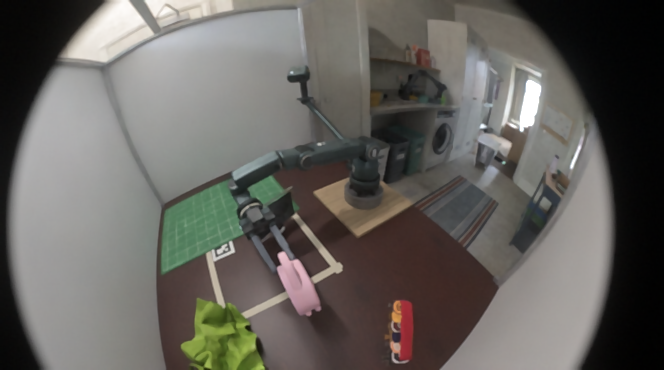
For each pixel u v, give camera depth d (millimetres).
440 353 349
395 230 636
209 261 619
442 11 1146
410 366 346
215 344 379
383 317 446
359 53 933
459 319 395
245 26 559
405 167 2120
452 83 1619
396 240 607
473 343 285
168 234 734
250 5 504
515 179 1954
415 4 1056
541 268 193
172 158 811
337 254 596
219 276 575
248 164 461
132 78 444
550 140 1068
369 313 459
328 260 584
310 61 864
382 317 446
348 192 699
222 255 633
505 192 1853
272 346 422
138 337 328
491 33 940
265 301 510
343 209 707
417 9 1117
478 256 1310
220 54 611
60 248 164
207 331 370
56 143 149
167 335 432
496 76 2292
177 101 655
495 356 160
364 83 1099
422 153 2092
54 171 155
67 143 195
